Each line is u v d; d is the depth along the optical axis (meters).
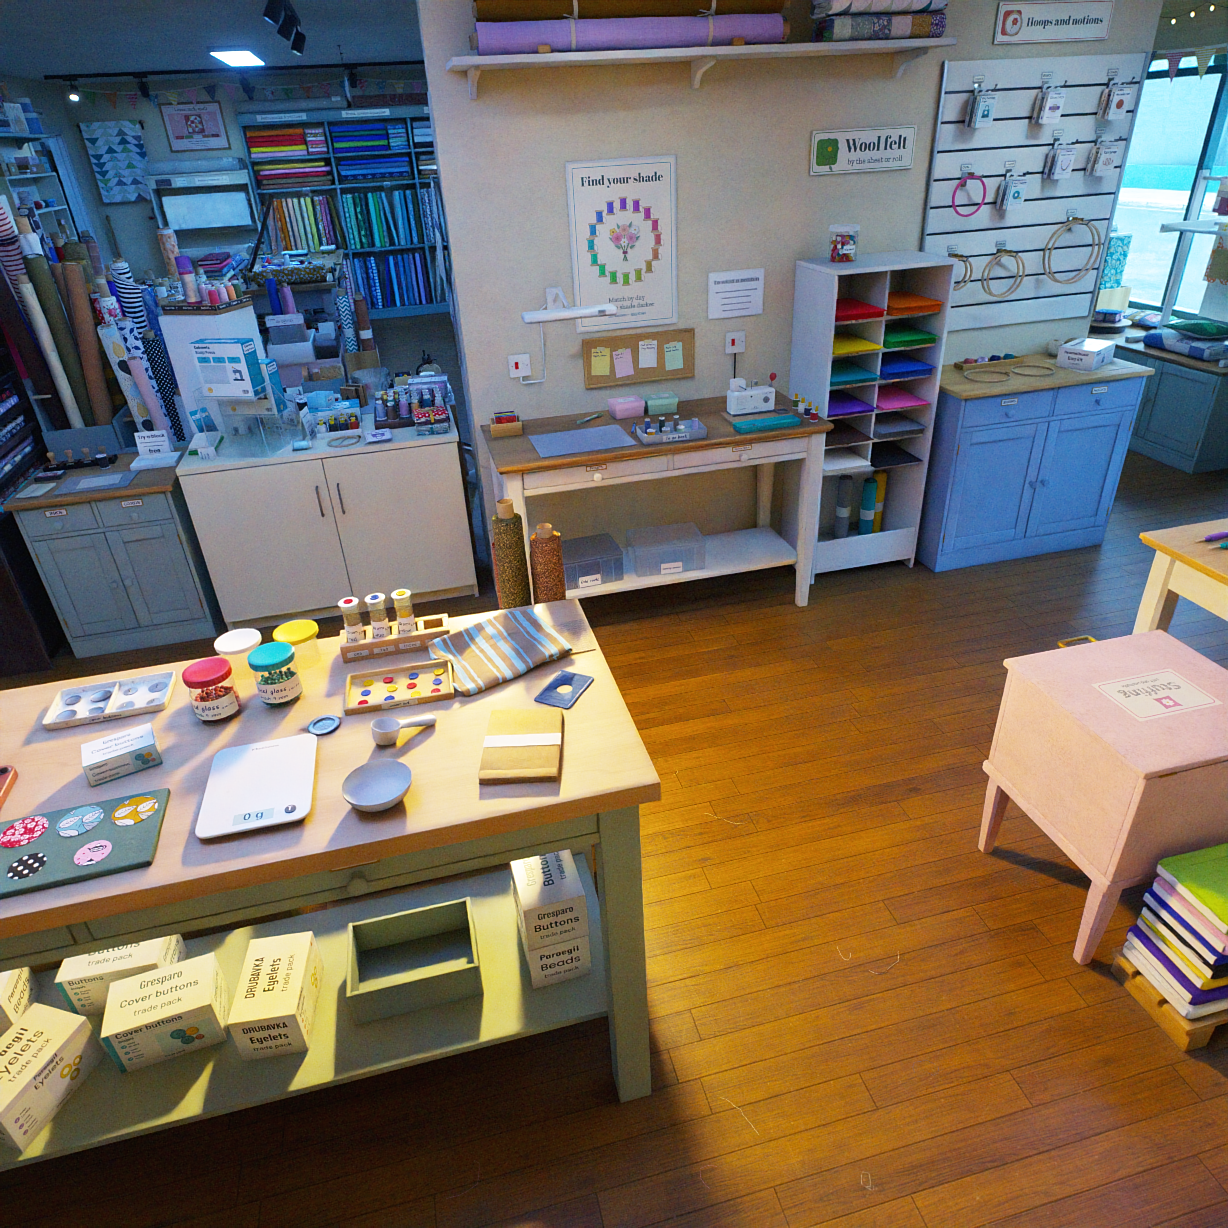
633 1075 1.768
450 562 3.706
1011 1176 1.645
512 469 2.976
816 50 2.841
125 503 3.287
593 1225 1.607
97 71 7.543
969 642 3.303
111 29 5.163
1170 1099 1.756
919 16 2.878
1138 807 1.764
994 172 3.424
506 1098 1.828
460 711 1.543
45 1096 1.596
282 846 1.267
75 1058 1.654
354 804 1.291
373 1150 1.748
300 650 1.760
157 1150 1.770
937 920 2.174
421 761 1.424
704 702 3.047
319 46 6.639
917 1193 1.627
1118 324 5.208
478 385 3.350
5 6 4.220
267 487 3.362
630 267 3.267
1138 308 5.792
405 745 1.464
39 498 3.221
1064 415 3.581
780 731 2.880
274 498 3.389
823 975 2.052
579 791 1.340
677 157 3.129
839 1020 1.947
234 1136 1.787
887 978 2.036
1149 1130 1.706
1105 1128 1.713
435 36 2.778
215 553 3.437
